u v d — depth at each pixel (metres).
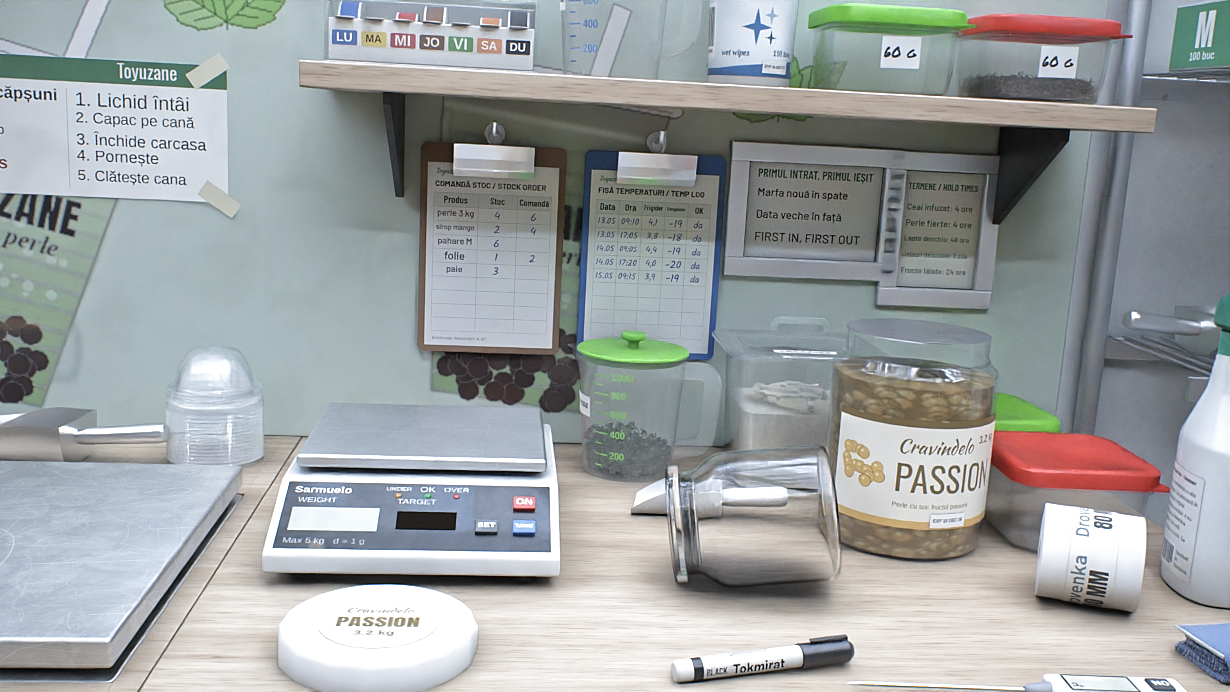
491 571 0.958
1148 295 1.435
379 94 1.305
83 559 0.904
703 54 1.329
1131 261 1.424
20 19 1.255
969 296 1.404
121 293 1.321
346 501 0.994
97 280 1.316
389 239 1.337
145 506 1.027
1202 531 1.002
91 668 0.793
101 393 1.341
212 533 1.054
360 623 0.836
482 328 1.357
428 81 1.123
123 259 1.314
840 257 1.388
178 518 1.002
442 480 1.028
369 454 1.031
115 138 1.287
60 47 1.264
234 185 1.309
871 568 1.055
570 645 0.870
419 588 0.904
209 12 1.271
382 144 1.316
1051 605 0.993
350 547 0.949
